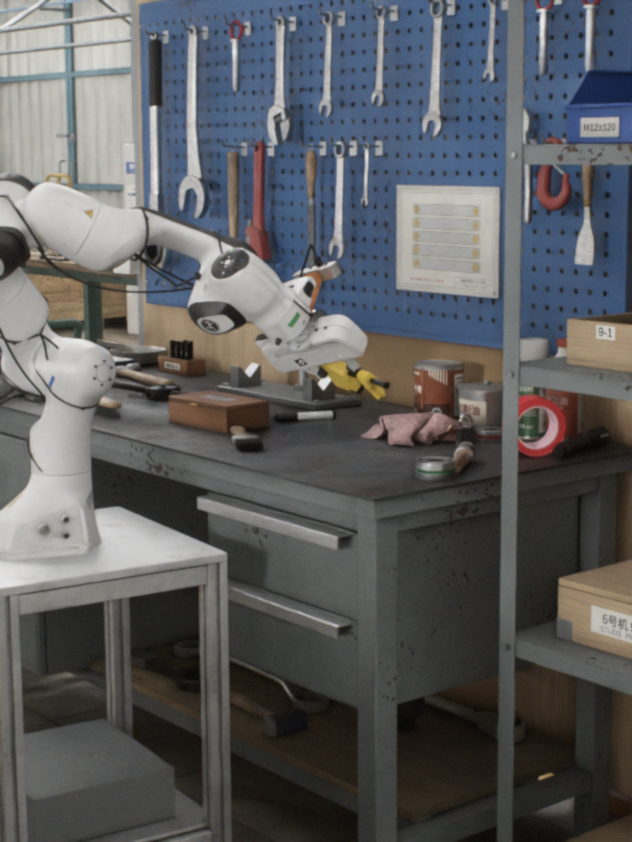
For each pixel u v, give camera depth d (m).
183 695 3.598
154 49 4.157
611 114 2.541
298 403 3.612
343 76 3.655
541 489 2.991
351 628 2.825
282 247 3.903
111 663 3.323
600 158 2.469
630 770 3.230
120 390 3.894
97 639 3.851
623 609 2.620
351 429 3.331
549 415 3.055
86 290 8.583
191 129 4.064
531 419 3.196
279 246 3.912
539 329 3.264
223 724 2.974
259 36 3.883
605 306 3.120
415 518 2.797
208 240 2.793
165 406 3.646
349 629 2.830
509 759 2.771
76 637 3.813
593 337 2.615
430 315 3.516
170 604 3.972
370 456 3.037
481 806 3.025
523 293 3.288
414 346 3.599
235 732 3.383
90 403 2.896
